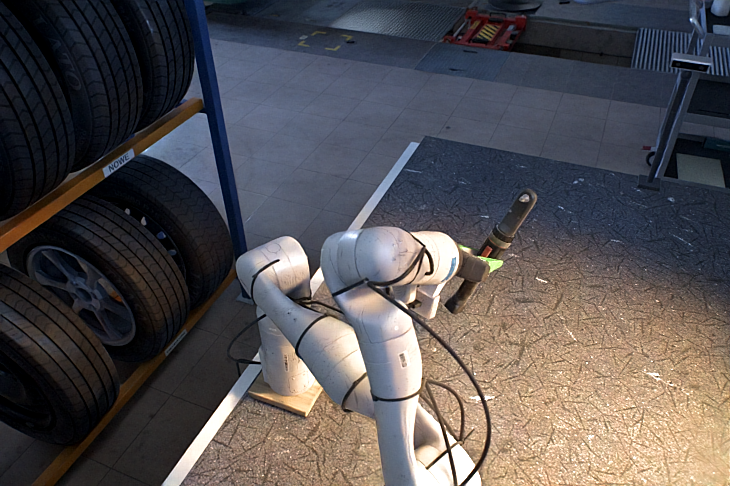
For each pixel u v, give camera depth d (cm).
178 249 198.4
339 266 67.3
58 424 163.7
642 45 466.1
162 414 203.4
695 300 134.5
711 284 138.5
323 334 85.7
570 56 526.5
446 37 480.5
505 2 542.2
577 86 406.7
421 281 76.6
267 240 277.8
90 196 180.1
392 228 67.7
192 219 191.8
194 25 175.7
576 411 111.8
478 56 451.2
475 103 388.0
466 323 129.7
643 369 119.3
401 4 553.5
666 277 140.6
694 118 259.5
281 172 324.4
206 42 180.0
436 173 177.6
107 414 185.0
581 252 148.1
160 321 180.5
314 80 419.5
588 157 333.1
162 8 151.5
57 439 170.5
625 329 127.8
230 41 481.5
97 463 189.3
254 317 238.9
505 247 94.5
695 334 126.5
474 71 429.2
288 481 101.4
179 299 186.6
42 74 124.1
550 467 102.9
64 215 172.2
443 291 137.7
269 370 110.7
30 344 146.3
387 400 70.0
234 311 241.7
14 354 145.9
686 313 131.3
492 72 427.4
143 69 155.2
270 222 288.8
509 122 366.8
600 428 108.8
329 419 111.0
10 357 147.6
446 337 126.6
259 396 113.5
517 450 105.5
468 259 83.5
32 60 121.6
